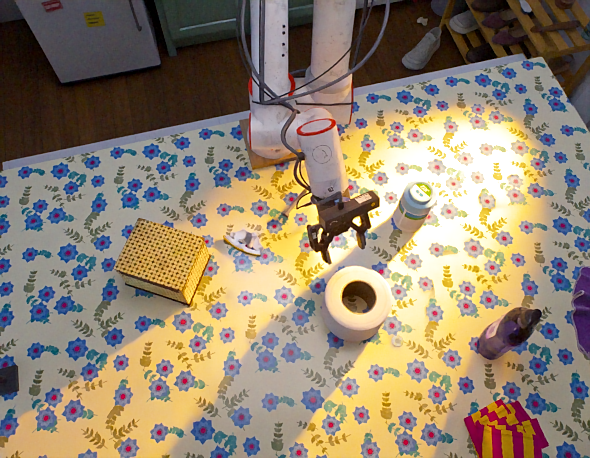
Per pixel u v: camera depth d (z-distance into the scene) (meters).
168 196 1.394
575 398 1.176
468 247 1.335
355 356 1.214
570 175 1.428
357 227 1.116
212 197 1.394
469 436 1.141
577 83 2.147
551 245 1.338
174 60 2.566
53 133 2.376
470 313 1.260
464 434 1.142
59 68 2.359
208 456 1.121
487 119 1.508
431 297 1.277
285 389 1.182
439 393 1.179
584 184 1.416
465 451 1.128
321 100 1.251
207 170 1.430
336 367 1.203
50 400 1.169
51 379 1.189
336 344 1.226
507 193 1.403
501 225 1.362
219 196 1.395
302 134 0.985
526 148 1.466
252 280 1.294
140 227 1.233
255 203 1.387
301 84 1.269
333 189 1.030
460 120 1.506
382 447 1.130
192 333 1.236
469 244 1.338
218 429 1.145
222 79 2.516
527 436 1.127
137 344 1.224
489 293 1.282
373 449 1.129
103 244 1.333
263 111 1.066
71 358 1.209
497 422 1.142
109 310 1.259
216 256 1.321
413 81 1.572
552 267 1.312
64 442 1.132
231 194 1.398
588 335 1.219
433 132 1.488
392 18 2.695
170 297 1.263
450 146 1.468
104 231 1.349
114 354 1.214
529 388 1.185
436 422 1.153
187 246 1.213
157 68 2.543
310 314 1.257
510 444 1.117
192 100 2.460
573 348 1.225
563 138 1.481
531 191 1.406
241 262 1.314
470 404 1.170
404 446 1.131
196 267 1.231
